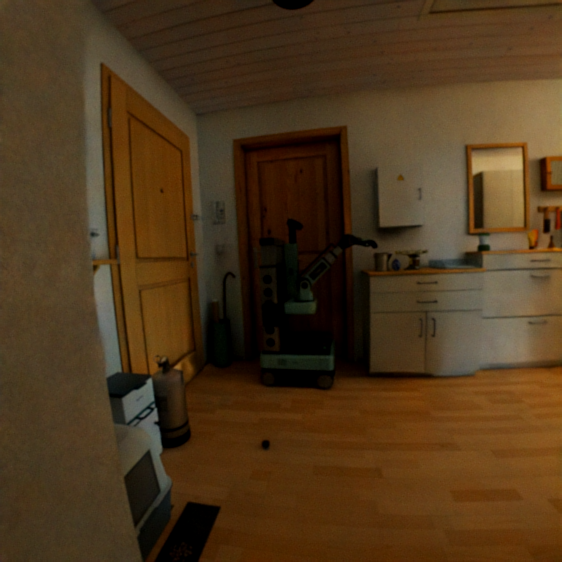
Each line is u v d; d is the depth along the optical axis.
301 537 0.905
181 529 0.944
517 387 1.793
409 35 1.641
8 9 0.274
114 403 1.146
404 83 2.185
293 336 2.741
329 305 2.657
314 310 2.135
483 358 2.094
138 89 1.710
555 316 1.959
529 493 0.953
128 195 1.588
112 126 1.446
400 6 1.415
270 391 2.064
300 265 2.661
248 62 1.895
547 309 1.967
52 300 0.351
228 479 1.207
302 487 1.141
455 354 2.004
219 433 1.565
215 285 2.721
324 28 1.595
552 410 1.468
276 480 1.190
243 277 2.646
